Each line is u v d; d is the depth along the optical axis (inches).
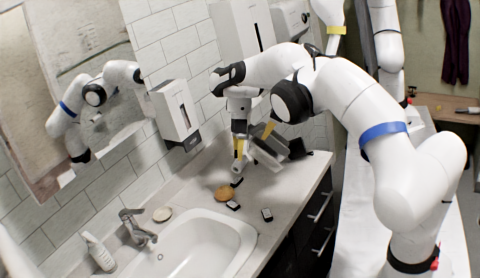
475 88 75.16
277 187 43.85
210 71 52.12
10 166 27.00
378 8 38.31
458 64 73.13
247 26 51.19
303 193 41.41
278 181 44.94
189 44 47.40
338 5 35.63
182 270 40.58
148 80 42.06
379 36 40.25
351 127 21.92
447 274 21.72
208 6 49.52
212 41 51.53
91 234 36.57
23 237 28.33
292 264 41.56
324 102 24.01
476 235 56.74
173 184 47.35
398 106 20.53
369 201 36.77
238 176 47.35
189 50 47.59
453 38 70.05
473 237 56.73
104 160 37.70
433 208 17.26
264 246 35.15
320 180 44.42
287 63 27.88
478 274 47.91
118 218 40.13
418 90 88.71
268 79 30.66
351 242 32.24
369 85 21.17
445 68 77.17
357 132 21.50
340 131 99.46
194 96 49.83
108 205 38.67
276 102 26.29
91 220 36.53
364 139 20.60
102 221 37.97
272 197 42.30
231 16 48.24
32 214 29.48
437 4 70.25
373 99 20.60
